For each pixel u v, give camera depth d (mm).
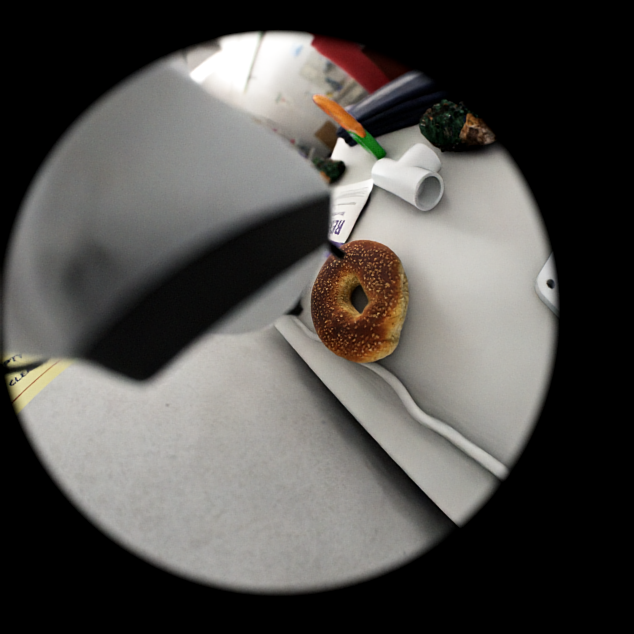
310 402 157
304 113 1280
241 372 170
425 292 75
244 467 67
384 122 81
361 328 92
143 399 79
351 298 123
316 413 141
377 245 91
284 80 702
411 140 69
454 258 56
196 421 87
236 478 58
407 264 89
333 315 115
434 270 69
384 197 111
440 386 53
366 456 91
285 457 83
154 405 80
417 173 54
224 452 73
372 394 92
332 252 57
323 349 154
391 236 104
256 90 914
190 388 114
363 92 513
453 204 52
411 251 86
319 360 155
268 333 339
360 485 63
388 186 87
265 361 216
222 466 63
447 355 55
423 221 76
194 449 66
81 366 61
